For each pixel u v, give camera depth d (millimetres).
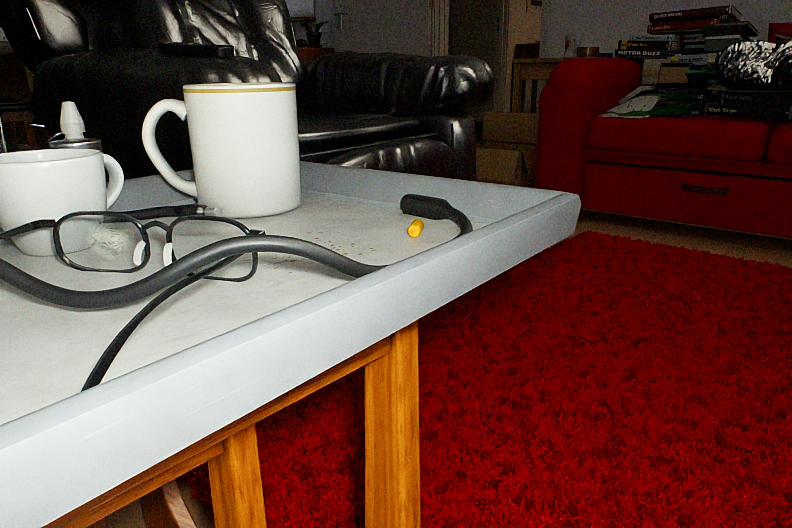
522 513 816
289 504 835
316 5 4707
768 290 1590
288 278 315
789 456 908
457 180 454
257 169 431
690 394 1101
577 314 1452
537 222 350
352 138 1549
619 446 952
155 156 446
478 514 805
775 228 1978
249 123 419
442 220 430
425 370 1203
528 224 341
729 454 927
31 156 383
